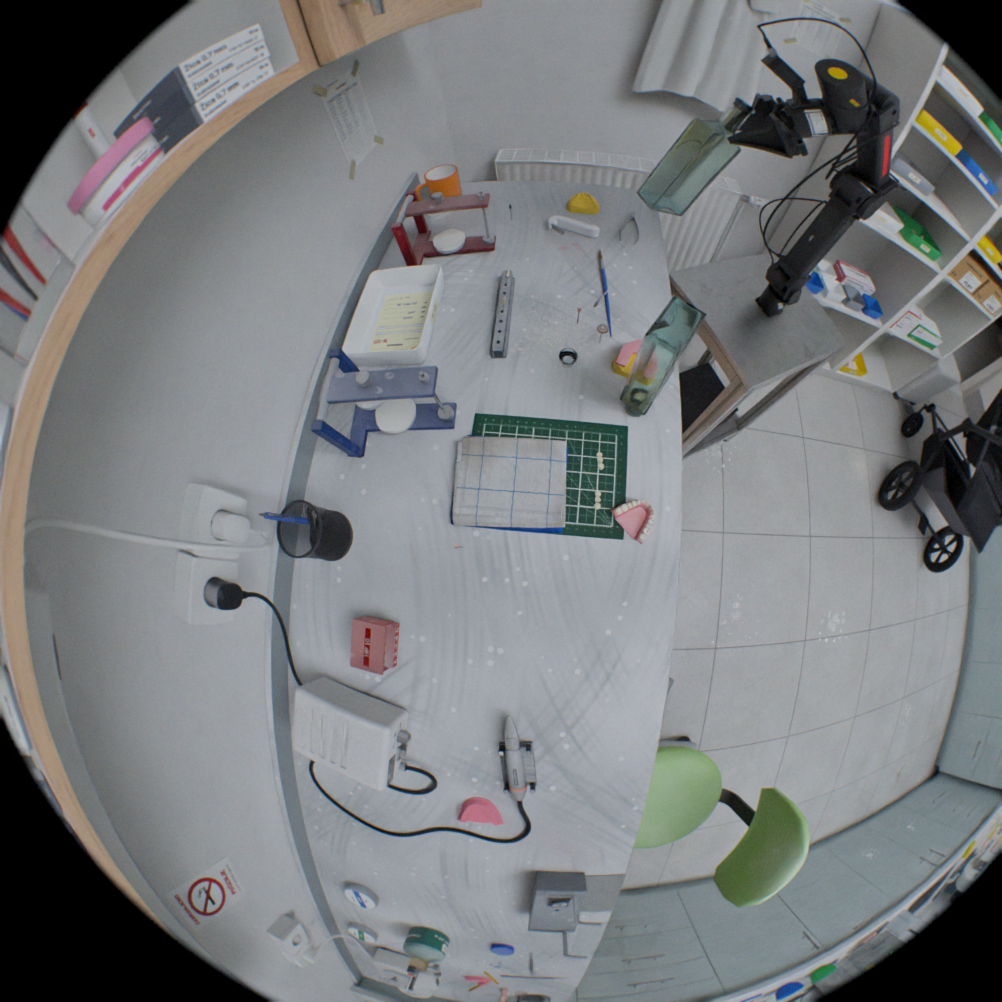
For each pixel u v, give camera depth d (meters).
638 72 0.539
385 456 0.560
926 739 0.927
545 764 0.440
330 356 0.458
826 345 0.671
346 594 0.506
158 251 0.182
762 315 0.686
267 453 0.459
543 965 0.266
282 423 0.488
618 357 0.564
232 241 0.290
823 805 0.933
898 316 0.880
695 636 1.217
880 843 0.530
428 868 0.372
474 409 0.577
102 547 0.169
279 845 0.297
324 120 0.338
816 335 0.678
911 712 1.011
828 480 1.355
